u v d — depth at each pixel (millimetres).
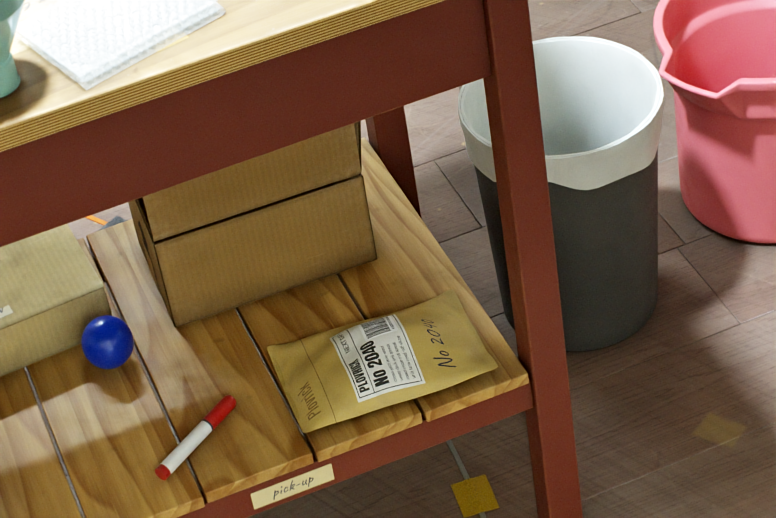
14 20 1920
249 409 2439
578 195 2678
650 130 2668
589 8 3519
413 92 2148
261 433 2405
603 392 2800
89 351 2491
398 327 2449
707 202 2990
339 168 2515
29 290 2549
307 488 2399
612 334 2854
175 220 2474
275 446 2385
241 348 2524
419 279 2579
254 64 2005
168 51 1996
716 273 2955
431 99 3376
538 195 2273
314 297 2579
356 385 2402
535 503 2661
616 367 2835
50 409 2485
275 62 2063
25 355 2541
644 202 2750
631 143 2649
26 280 2565
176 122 2058
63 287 2545
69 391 2505
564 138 2916
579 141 2917
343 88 2112
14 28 1933
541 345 2401
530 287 2344
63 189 2051
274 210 2519
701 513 2608
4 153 2002
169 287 2530
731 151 2897
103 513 2338
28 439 2449
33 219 2057
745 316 2878
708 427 2722
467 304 2530
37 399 2944
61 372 2534
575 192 2674
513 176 2245
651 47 3407
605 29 3465
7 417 2484
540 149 2238
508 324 2932
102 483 2376
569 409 2478
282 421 2416
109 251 2706
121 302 2622
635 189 2717
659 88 2714
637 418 2754
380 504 2697
